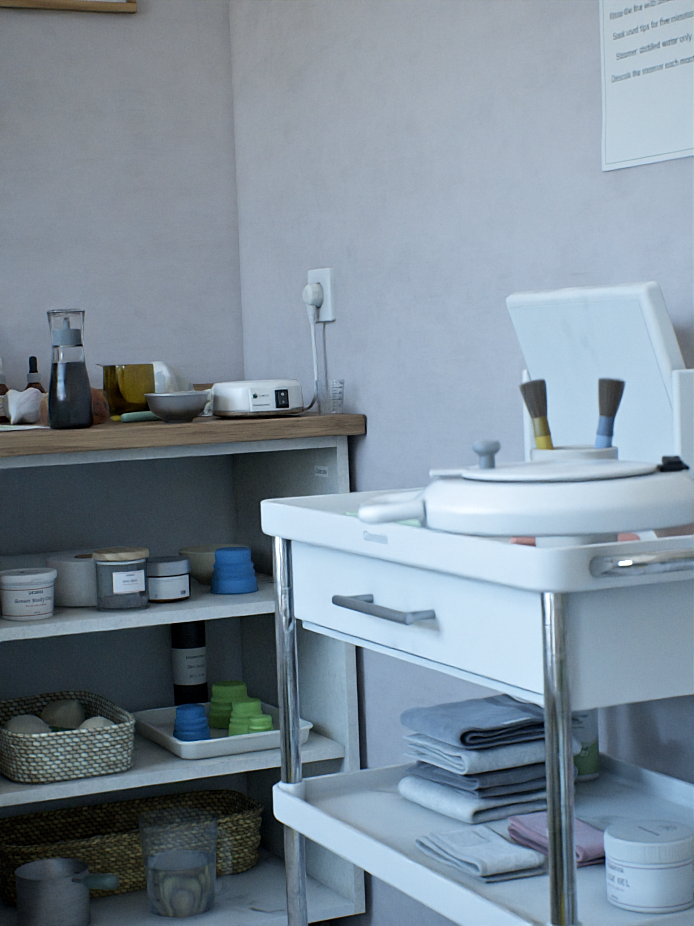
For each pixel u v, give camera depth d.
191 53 3.052
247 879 2.901
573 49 2.121
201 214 3.072
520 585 1.454
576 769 1.917
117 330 3.019
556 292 1.918
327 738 2.805
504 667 1.534
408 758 2.635
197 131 3.063
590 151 2.102
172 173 3.047
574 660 1.472
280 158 2.919
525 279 2.252
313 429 2.651
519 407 2.285
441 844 1.738
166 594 2.700
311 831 1.873
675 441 1.761
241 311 3.111
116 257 3.012
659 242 1.989
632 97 2.014
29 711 2.850
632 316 1.783
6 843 2.938
